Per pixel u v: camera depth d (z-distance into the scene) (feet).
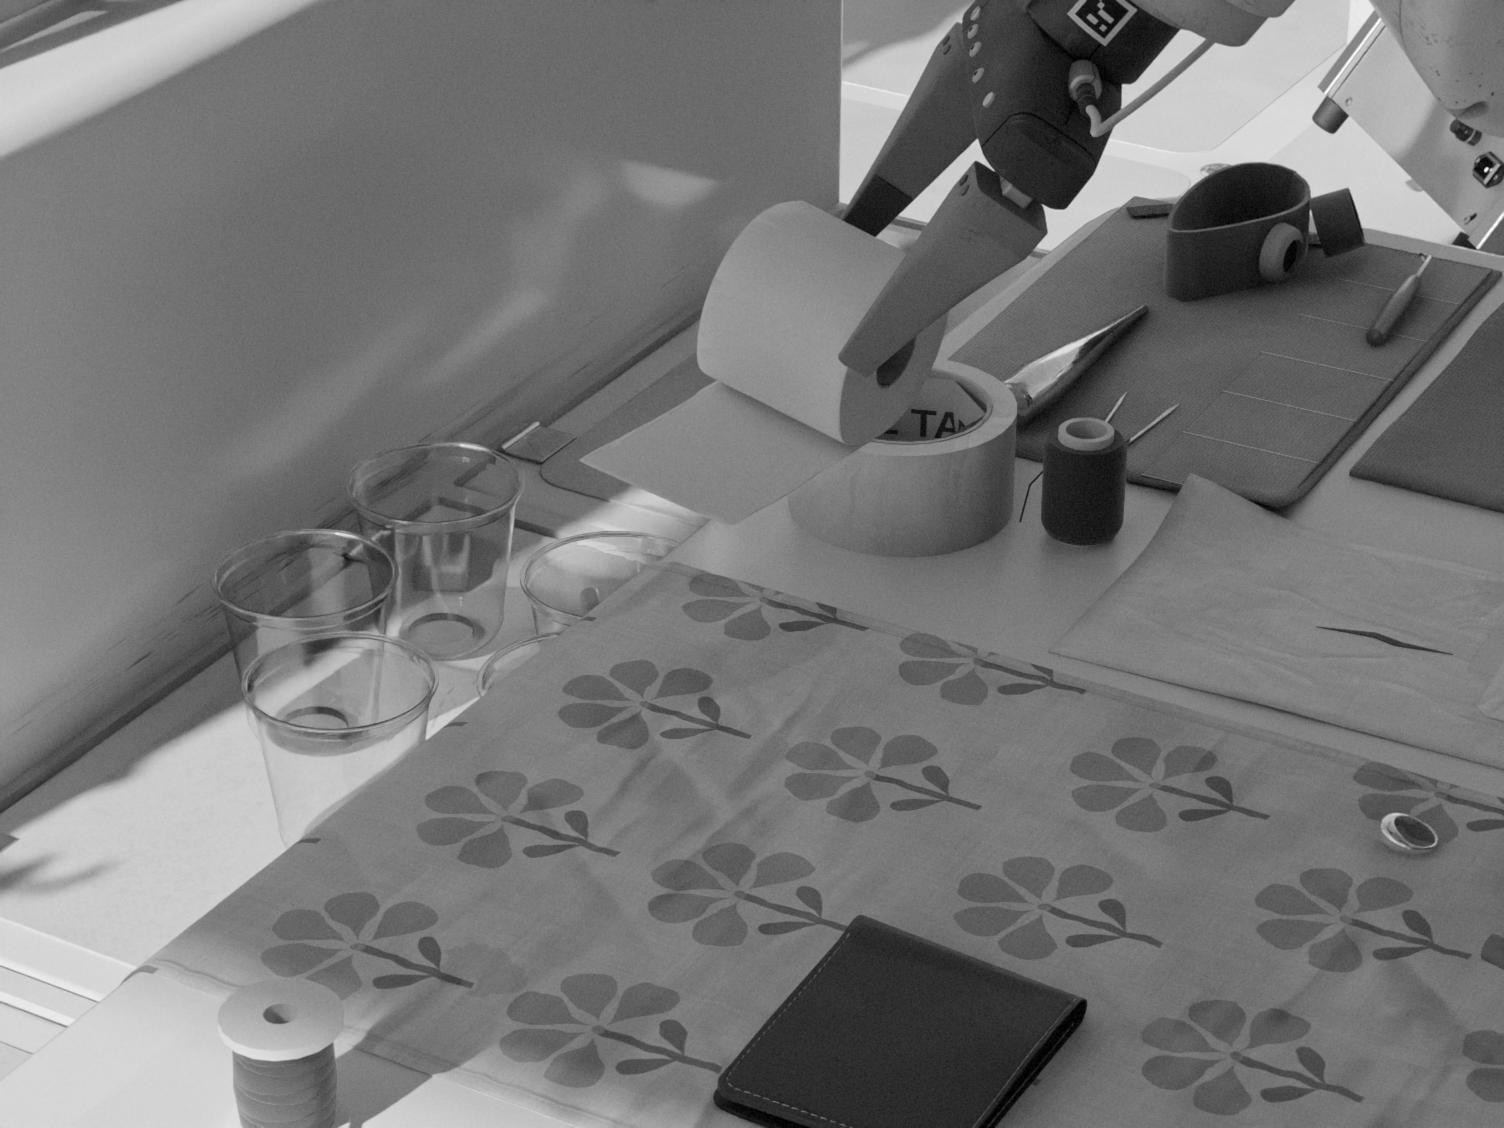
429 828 4.801
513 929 4.604
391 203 7.169
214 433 6.851
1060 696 5.090
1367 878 4.707
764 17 8.266
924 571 5.398
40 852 6.378
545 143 7.600
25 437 6.377
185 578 6.883
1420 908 4.649
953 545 5.444
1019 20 4.360
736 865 4.728
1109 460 5.382
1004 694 5.094
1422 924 4.618
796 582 5.369
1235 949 4.571
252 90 6.696
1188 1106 4.298
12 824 6.464
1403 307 6.090
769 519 5.538
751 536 5.493
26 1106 4.300
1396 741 4.995
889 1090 4.270
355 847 4.762
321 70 6.864
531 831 4.795
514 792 4.876
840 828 4.803
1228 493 5.531
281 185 6.843
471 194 7.407
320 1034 4.149
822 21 8.505
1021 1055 4.316
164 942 6.147
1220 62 13.633
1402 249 6.388
